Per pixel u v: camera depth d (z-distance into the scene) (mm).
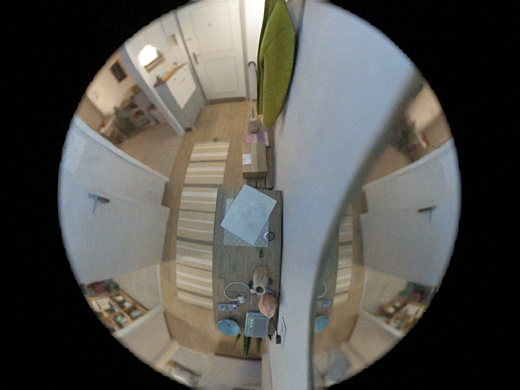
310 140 281
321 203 229
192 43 706
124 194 772
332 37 80
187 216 1382
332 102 160
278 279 525
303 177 342
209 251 1277
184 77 1071
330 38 86
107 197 501
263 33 217
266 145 1079
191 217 1379
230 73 1335
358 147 120
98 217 406
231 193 641
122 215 666
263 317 434
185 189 1475
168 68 817
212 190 1472
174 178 1524
